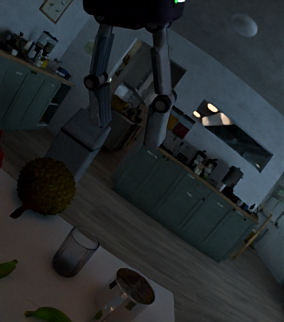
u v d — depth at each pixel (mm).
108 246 2000
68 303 386
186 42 3263
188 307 1847
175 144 3169
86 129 1987
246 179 3486
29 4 2122
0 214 470
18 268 382
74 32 3300
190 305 1893
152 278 1959
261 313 2551
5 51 1791
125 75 4664
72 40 3420
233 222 3133
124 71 4653
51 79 2734
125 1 103
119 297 381
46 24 2609
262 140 3365
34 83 2468
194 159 3360
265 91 2991
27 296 343
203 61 3283
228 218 3124
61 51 3375
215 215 3145
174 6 102
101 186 3147
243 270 3740
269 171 3424
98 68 152
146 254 2288
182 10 115
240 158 3447
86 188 2780
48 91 2884
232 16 1886
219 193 3064
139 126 6889
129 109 7364
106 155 4782
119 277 476
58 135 1951
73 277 456
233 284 2907
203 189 3099
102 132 2028
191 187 3113
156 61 128
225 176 3320
